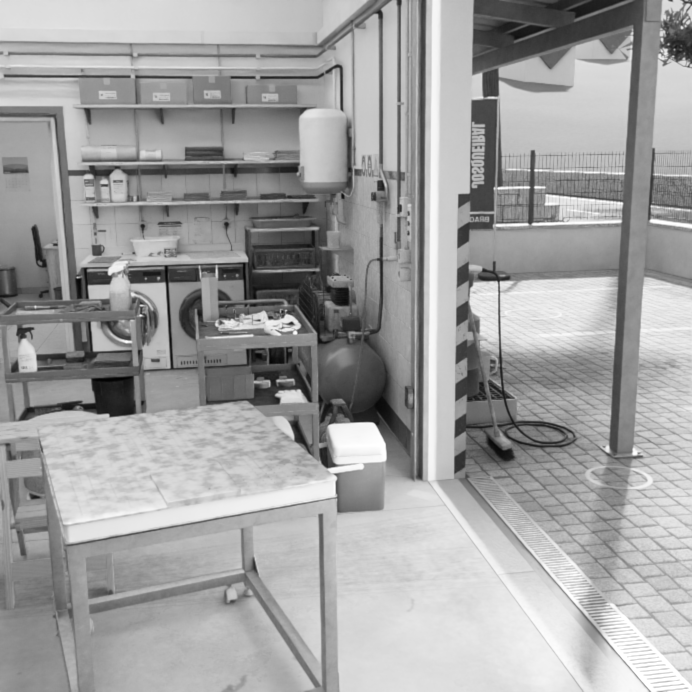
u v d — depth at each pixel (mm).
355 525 4064
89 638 2293
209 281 4462
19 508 3484
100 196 7268
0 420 5784
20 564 3383
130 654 3045
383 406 5639
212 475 2491
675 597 3386
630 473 4679
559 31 5451
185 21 7099
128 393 5037
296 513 2463
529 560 3697
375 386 5282
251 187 7465
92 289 6832
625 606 3321
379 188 5162
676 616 3251
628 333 4801
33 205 10977
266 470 2559
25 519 3397
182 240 7458
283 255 7635
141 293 6910
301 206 7572
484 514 4169
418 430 4620
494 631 3155
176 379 6777
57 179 7258
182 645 3094
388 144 5128
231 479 2458
